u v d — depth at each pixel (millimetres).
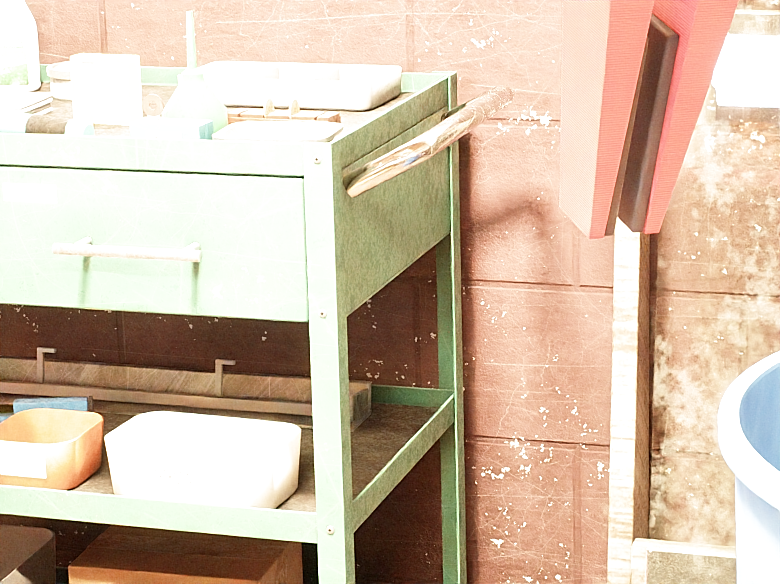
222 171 2156
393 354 2707
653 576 2515
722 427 1555
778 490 1434
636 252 2489
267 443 2371
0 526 2710
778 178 2502
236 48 2671
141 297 2218
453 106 2514
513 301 2640
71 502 2305
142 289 2216
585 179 312
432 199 2465
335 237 2135
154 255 2152
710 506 2626
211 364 2790
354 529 2253
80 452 2371
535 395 2661
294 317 2170
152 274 2208
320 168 2118
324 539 2217
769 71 2412
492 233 2627
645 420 2577
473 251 2640
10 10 2576
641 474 2570
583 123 309
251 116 2329
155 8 2691
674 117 308
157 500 2272
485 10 2560
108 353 2833
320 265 2143
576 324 2622
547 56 2551
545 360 2646
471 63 2582
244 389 2643
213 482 2275
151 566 2561
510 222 2616
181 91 2258
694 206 2541
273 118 2320
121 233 2207
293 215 2143
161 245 2197
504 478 2702
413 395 2632
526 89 2569
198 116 2246
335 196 2128
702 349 2581
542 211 2600
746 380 1659
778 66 2408
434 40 2589
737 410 1591
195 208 2175
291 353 2750
